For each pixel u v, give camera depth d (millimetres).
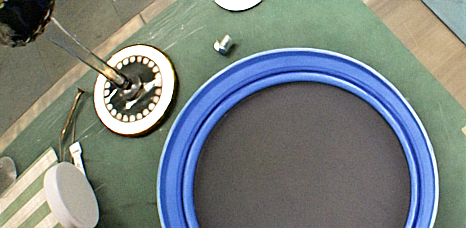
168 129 315
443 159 307
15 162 299
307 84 324
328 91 322
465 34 340
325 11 352
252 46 340
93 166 302
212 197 291
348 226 284
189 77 331
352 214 287
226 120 314
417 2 355
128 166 303
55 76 1152
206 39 343
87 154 305
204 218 286
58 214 240
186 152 297
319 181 294
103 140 310
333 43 341
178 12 352
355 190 293
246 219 285
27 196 283
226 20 349
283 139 306
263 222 284
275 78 317
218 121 312
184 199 282
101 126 314
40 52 1183
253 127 311
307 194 291
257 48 340
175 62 335
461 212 292
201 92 292
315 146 304
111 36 345
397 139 308
